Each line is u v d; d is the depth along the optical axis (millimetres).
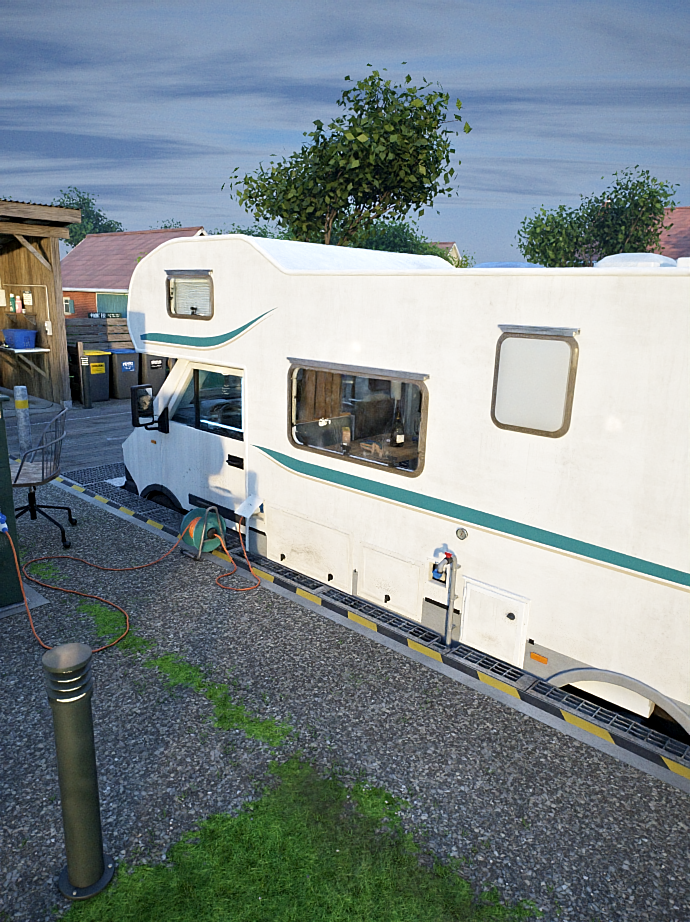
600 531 2897
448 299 3229
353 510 3934
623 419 2745
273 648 3420
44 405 10183
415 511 3604
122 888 2026
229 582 4181
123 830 2243
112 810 2327
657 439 2665
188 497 5382
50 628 3554
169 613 3757
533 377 2957
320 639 3523
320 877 2074
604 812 2384
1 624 3581
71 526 5079
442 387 3343
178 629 3583
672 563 2708
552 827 2309
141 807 2345
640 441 2713
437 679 3185
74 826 1947
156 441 5605
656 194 35738
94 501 5690
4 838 2196
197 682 3073
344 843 2216
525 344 2961
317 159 21602
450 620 3484
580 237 39127
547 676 3209
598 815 2370
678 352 2556
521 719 2900
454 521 3434
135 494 5917
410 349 3440
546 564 3108
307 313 3917
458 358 3248
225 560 4522
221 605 3872
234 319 4400
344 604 3930
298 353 4030
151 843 2191
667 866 2163
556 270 2828
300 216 26100
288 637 3533
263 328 4214
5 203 8433
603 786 2512
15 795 2383
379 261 4934
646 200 36789
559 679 3141
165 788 2437
